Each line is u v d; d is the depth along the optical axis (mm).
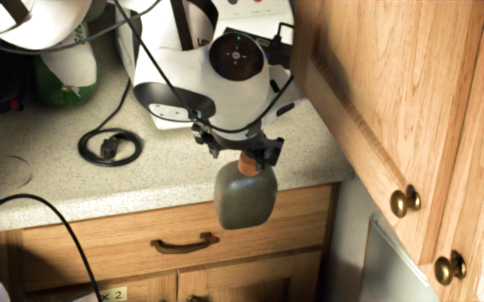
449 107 1258
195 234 2362
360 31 1446
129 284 2383
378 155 1444
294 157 2355
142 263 2362
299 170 2323
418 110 1344
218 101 1653
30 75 2509
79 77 2375
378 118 1435
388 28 1373
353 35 1467
